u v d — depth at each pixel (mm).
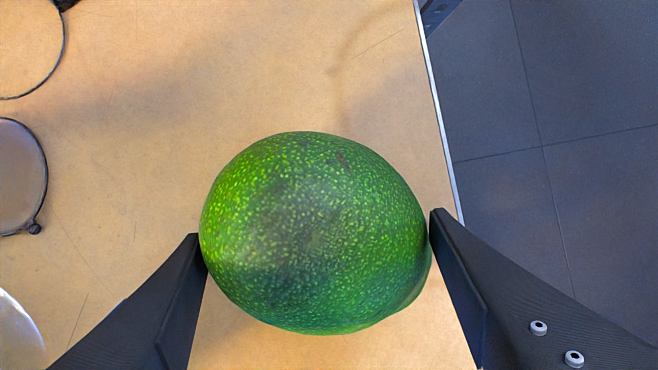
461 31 1205
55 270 175
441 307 200
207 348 182
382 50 205
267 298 118
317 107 198
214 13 194
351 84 201
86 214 179
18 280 173
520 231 1186
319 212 114
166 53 189
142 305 111
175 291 117
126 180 182
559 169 1220
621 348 86
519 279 107
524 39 1234
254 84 194
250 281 116
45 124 179
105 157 182
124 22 187
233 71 193
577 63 1256
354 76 202
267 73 195
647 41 1300
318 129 197
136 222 182
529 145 1211
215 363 182
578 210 1220
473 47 1207
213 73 191
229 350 183
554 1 1260
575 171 1228
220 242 117
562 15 1260
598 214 1229
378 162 133
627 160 1257
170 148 186
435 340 198
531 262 1185
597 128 1250
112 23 186
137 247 181
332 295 119
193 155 187
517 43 1230
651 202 1259
